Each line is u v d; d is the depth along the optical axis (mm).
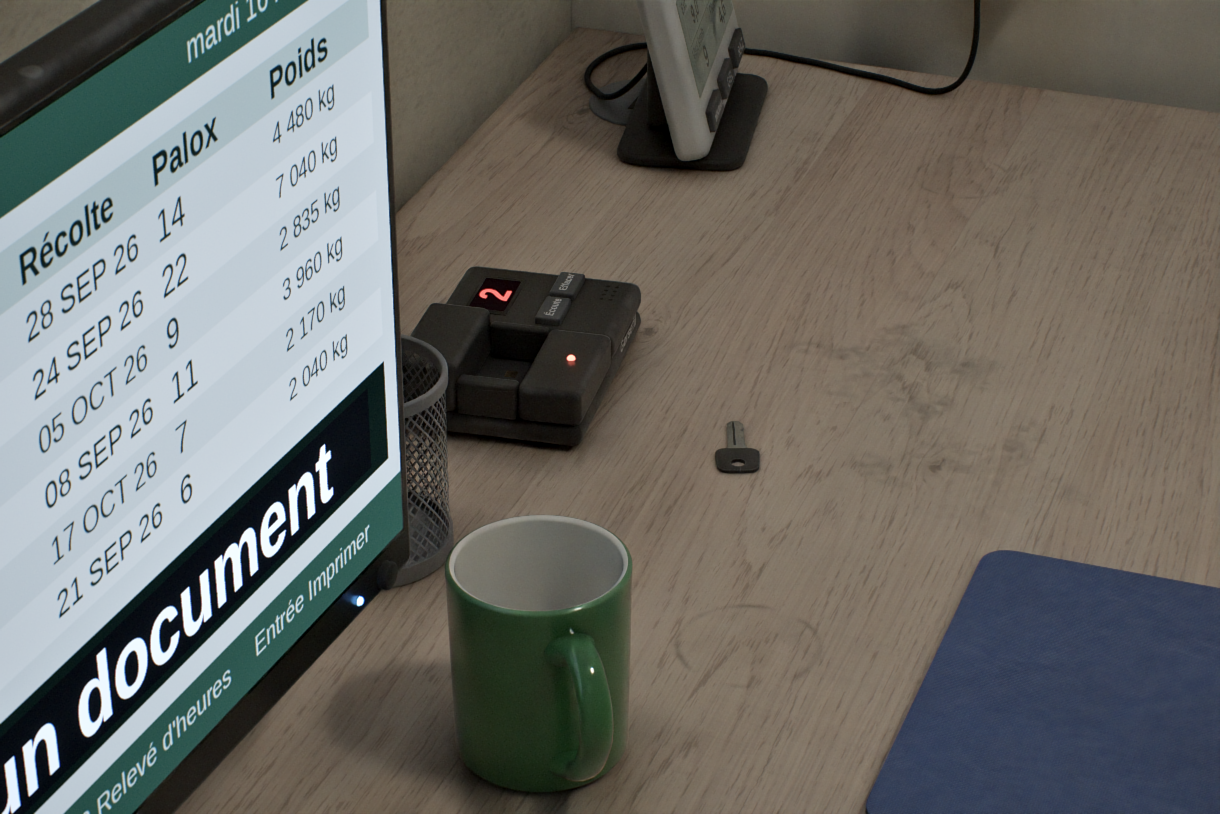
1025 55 1967
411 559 1431
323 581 1195
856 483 1516
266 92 1072
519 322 1600
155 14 993
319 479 1173
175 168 1024
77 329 985
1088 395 1595
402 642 1392
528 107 1926
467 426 1548
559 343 1571
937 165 1847
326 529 1188
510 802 1285
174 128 1018
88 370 997
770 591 1429
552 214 1789
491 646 1253
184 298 1047
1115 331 1658
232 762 1311
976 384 1605
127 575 1048
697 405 1586
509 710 1267
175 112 1016
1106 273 1719
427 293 1700
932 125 1900
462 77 1894
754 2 2016
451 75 1876
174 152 1021
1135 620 1399
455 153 1866
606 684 1230
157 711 1088
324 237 1137
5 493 965
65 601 1013
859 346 1643
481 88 1929
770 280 1713
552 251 1746
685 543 1467
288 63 1083
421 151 1849
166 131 1013
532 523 1307
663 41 1786
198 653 1109
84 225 977
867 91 1947
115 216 994
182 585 1086
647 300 1691
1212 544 1465
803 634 1397
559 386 1531
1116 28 1936
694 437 1557
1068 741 1316
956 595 1426
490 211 1793
